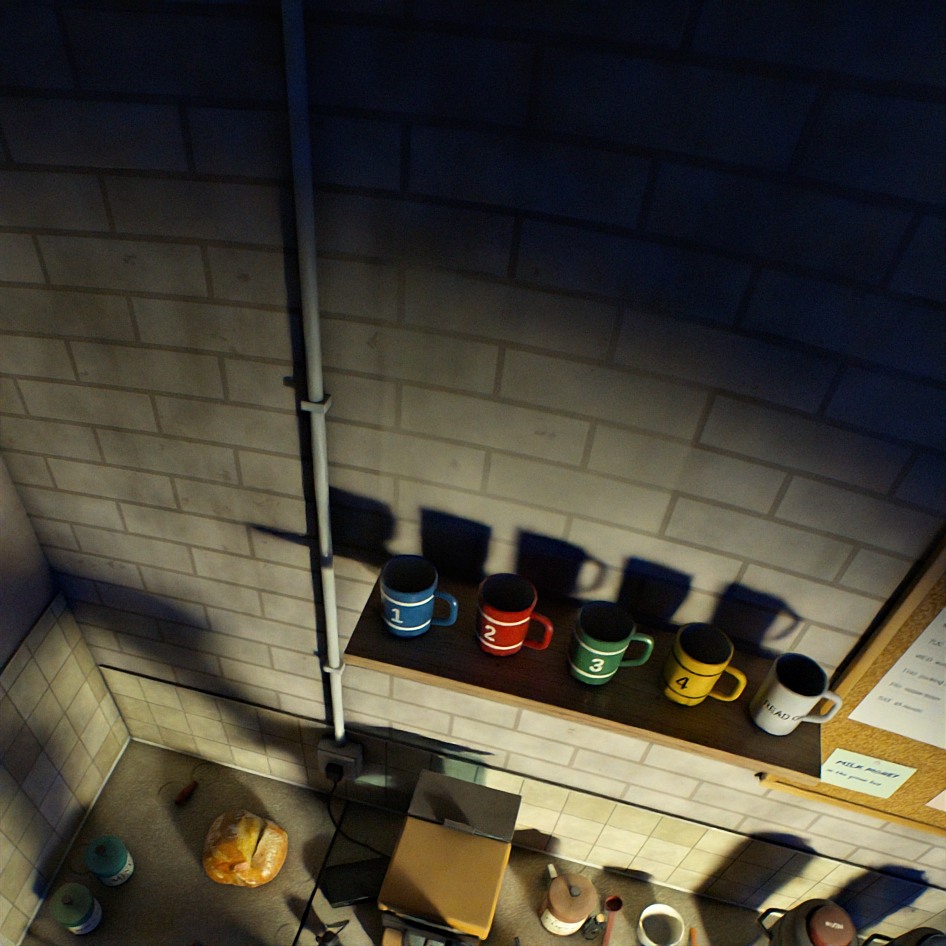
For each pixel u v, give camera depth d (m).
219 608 1.398
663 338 0.757
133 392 1.021
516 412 0.892
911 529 0.841
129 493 1.201
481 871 1.394
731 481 0.876
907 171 0.561
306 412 0.978
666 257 0.685
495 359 0.840
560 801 1.596
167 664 1.614
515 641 1.047
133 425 1.074
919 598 0.894
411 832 1.432
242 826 1.713
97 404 1.056
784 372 0.742
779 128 0.565
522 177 0.661
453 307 0.799
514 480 0.979
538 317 0.781
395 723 1.550
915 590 0.887
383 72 0.614
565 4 0.539
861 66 0.517
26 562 1.359
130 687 1.727
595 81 0.577
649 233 0.670
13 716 1.438
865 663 1.014
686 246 0.670
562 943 1.689
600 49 0.557
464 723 1.479
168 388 1.000
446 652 1.079
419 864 1.399
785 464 0.832
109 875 1.674
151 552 1.315
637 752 1.391
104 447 1.127
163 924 1.690
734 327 0.721
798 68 0.529
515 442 0.929
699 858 1.621
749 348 0.734
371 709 1.533
